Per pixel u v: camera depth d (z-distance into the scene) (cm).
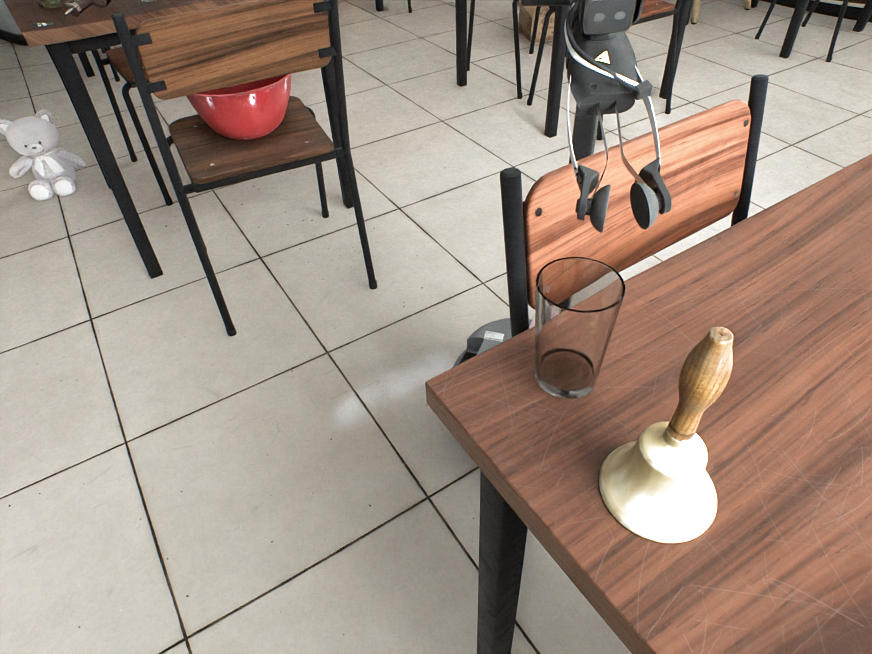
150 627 107.3
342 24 376.8
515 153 241.2
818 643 35.1
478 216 207.3
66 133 268.9
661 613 36.6
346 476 130.5
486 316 168.3
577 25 57.6
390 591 111.7
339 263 188.9
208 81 125.8
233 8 117.6
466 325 165.7
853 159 230.9
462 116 269.0
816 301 57.7
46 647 105.9
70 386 152.4
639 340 54.4
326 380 151.7
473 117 267.9
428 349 159.0
